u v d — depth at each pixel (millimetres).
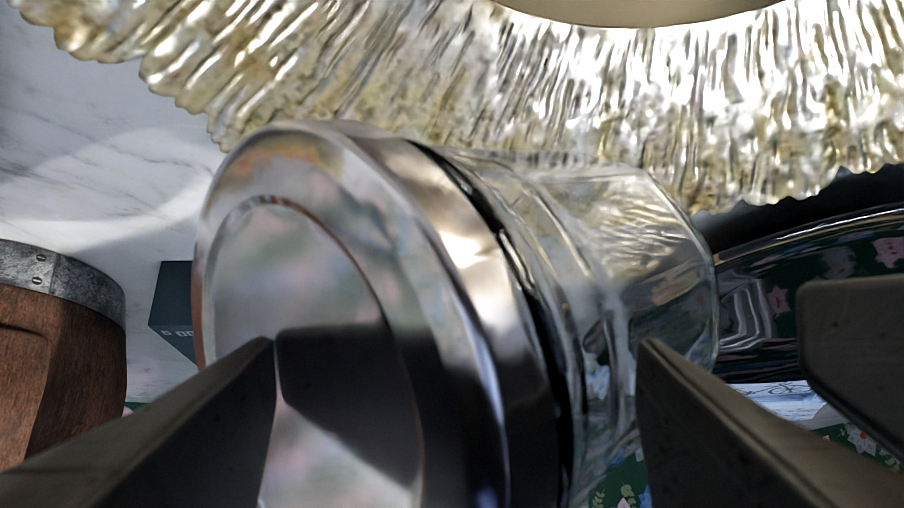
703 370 80
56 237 280
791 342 414
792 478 55
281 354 95
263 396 91
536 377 69
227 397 77
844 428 734
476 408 65
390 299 71
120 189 246
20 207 256
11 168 231
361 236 74
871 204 269
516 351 68
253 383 86
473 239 71
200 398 72
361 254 74
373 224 72
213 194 103
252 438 86
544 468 70
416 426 73
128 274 317
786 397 555
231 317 107
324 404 88
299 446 96
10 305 265
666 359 85
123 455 58
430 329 67
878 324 71
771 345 418
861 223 256
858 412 69
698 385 75
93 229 274
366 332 77
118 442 60
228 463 78
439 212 71
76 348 279
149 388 526
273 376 96
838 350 73
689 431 75
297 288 88
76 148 221
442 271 67
